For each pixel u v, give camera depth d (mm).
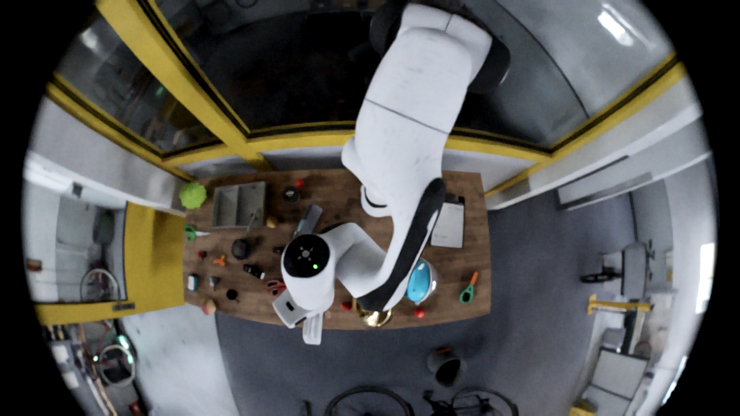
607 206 1813
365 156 214
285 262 254
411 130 177
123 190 457
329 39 2135
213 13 1650
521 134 1078
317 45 2097
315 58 2024
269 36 2194
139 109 1236
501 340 1421
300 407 1225
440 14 156
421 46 135
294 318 321
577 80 479
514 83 1009
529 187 1066
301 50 2070
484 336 1434
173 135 1763
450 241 800
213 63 2079
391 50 157
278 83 1917
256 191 814
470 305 749
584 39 294
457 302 751
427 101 159
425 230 224
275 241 778
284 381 1288
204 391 1128
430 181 205
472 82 210
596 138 479
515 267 1575
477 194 852
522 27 683
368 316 615
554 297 1508
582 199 1323
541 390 1225
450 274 775
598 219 1744
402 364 1377
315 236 280
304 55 2041
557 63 564
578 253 1622
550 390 1205
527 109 958
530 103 913
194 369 1190
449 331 1448
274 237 781
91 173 233
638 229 1671
